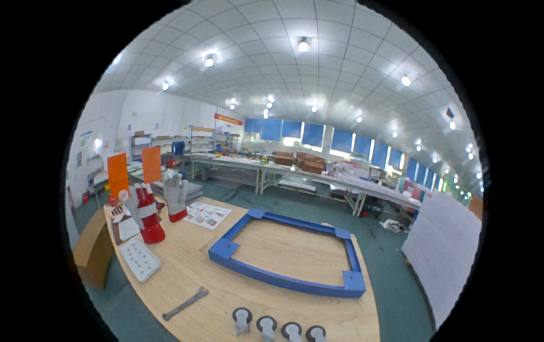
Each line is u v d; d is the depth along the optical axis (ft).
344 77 7.576
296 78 10.277
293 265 1.398
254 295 0.984
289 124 32.181
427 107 3.550
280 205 9.196
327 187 16.139
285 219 2.192
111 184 1.346
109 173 1.229
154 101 9.352
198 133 20.657
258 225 2.093
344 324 0.672
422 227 3.327
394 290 2.711
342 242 1.867
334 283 1.151
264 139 35.362
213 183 11.627
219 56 6.082
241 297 0.939
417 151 16.317
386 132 17.391
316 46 4.520
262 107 23.319
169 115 13.114
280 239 1.832
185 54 4.269
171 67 5.258
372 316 0.659
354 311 0.781
